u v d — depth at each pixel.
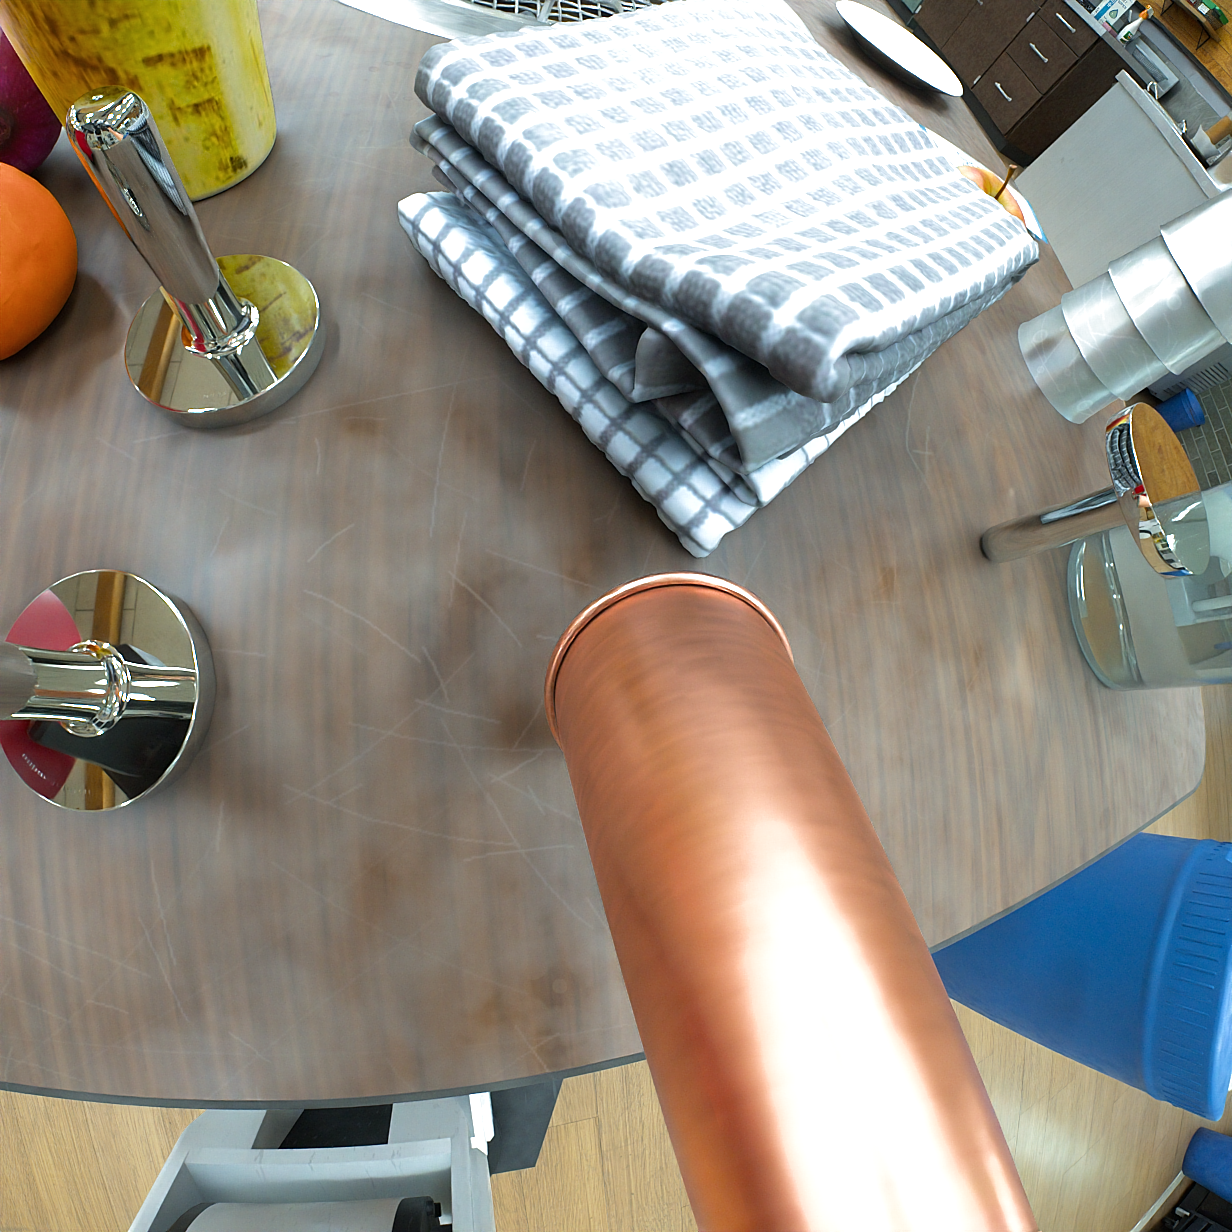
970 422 0.199
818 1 0.313
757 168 0.104
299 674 0.112
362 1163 0.197
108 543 0.104
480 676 0.123
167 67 0.085
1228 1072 0.272
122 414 0.110
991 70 1.968
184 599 0.107
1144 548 0.110
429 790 0.114
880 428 0.179
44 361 0.105
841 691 0.149
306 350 0.119
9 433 0.099
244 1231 0.135
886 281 0.083
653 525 0.144
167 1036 0.084
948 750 0.157
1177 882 0.400
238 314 0.110
